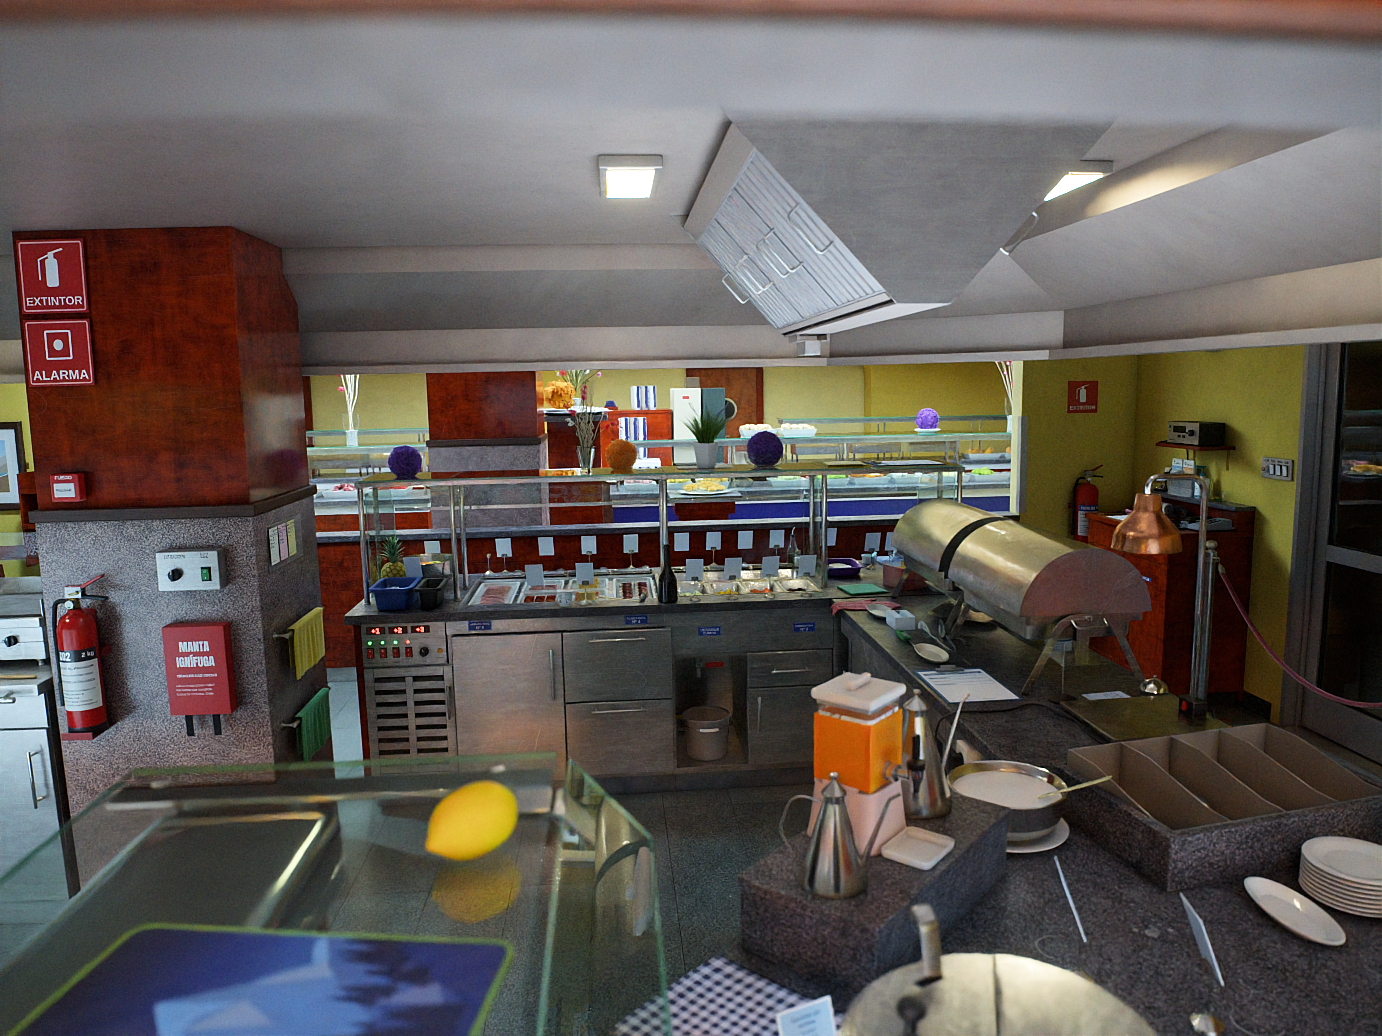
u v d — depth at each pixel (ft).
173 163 6.983
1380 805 5.802
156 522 9.942
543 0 0.649
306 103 0.844
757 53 0.746
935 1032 2.655
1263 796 6.445
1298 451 15.403
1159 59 0.762
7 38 0.658
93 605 9.992
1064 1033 2.627
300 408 11.794
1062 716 8.486
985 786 6.413
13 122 5.763
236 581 10.101
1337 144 5.523
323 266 11.292
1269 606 16.246
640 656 13.404
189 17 0.647
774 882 4.924
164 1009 1.912
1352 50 0.734
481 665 13.211
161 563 9.812
